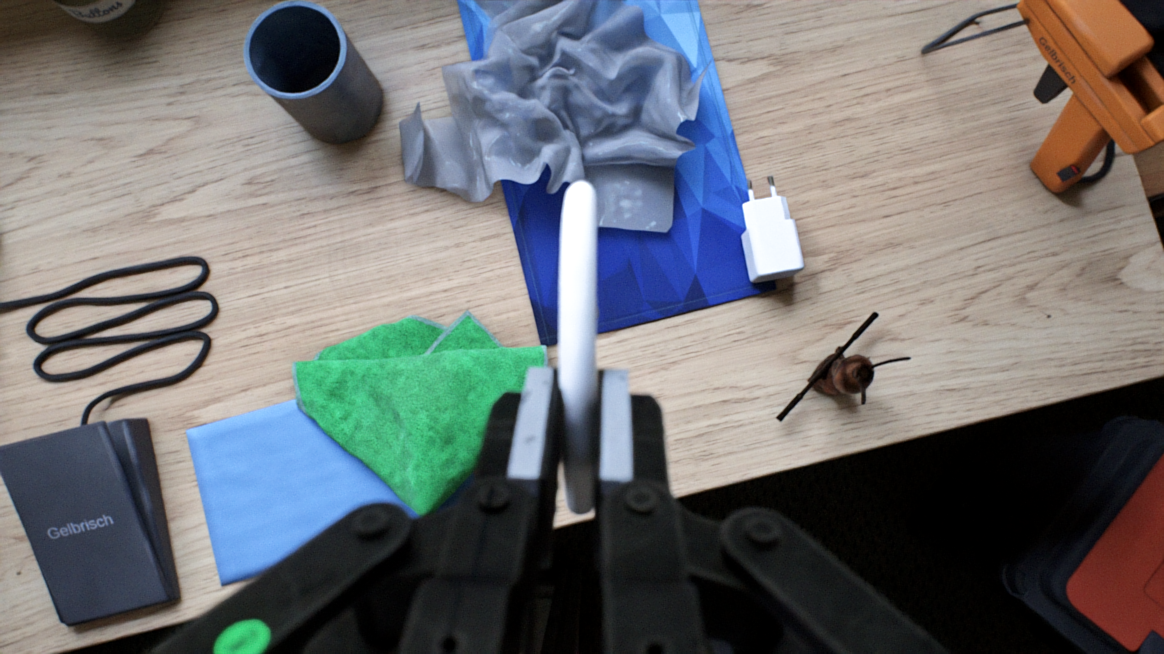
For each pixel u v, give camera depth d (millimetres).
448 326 610
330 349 602
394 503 117
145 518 577
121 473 558
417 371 573
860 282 610
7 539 597
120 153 628
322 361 591
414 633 90
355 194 622
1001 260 611
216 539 594
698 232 613
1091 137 539
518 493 119
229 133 629
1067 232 612
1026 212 614
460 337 594
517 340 609
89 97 634
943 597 1299
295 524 595
